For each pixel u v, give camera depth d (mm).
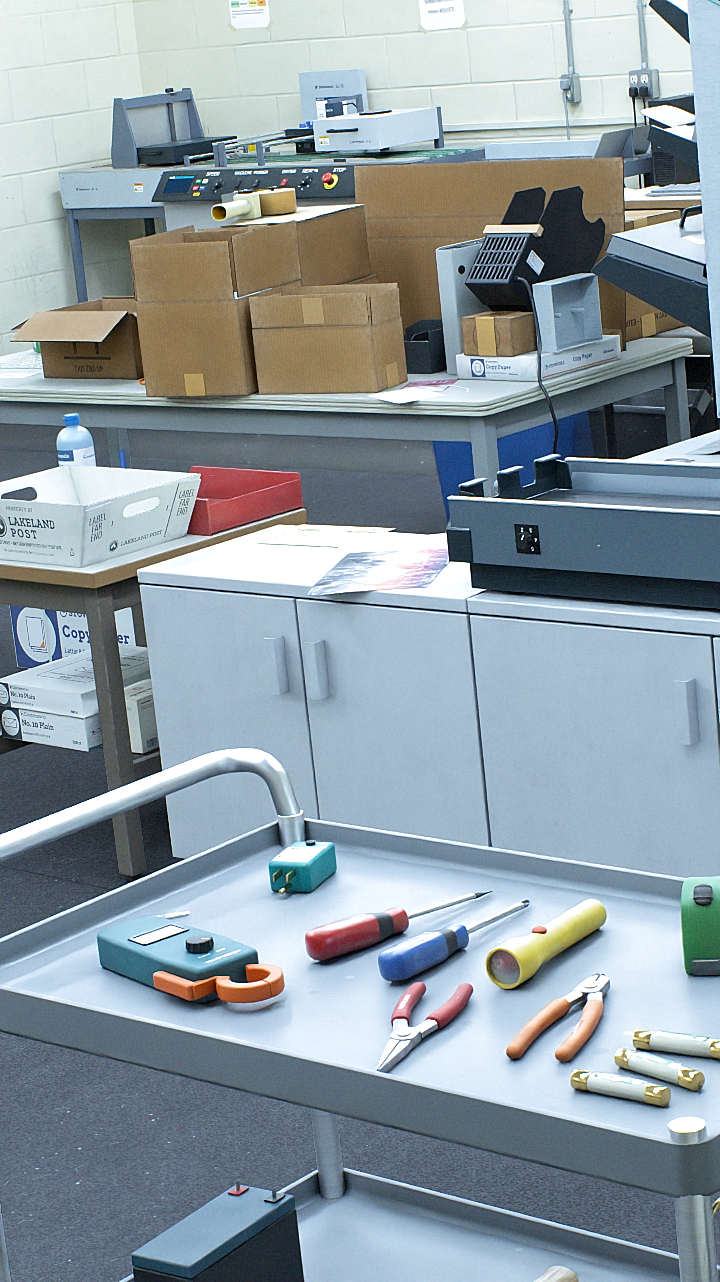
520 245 5986
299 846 2580
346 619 4904
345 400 6002
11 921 5252
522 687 4687
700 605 4455
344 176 10437
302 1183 2746
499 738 4746
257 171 10755
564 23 10418
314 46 11265
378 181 6656
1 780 6181
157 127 11439
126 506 5289
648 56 10203
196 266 6148
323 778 5033
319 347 6061
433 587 4821
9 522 5368
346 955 2373
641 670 4519
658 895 2424
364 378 6027
